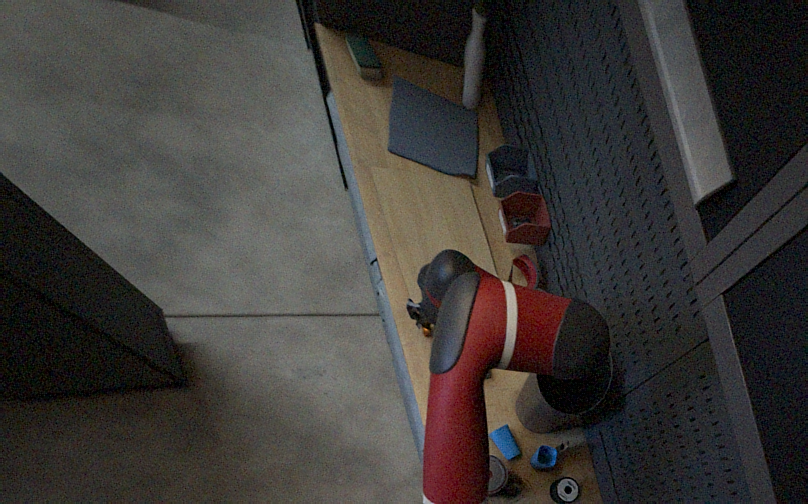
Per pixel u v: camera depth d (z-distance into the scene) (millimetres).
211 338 1455
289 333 1582
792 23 271
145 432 1335
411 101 983
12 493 1168
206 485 1399
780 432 366
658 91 391
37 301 824
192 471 1385
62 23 1340
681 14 338
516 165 1011
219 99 1552
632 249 728
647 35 359
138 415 1331
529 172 1005
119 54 1411
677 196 405
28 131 1271
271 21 1679
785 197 306
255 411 1496
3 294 781
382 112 947
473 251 1007
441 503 474
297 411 1564
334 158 1744
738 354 388
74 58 1347
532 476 1030
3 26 1264
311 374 1603
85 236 1314
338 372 1653
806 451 347
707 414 661
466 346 359
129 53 1425
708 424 665
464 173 1018
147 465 1328
